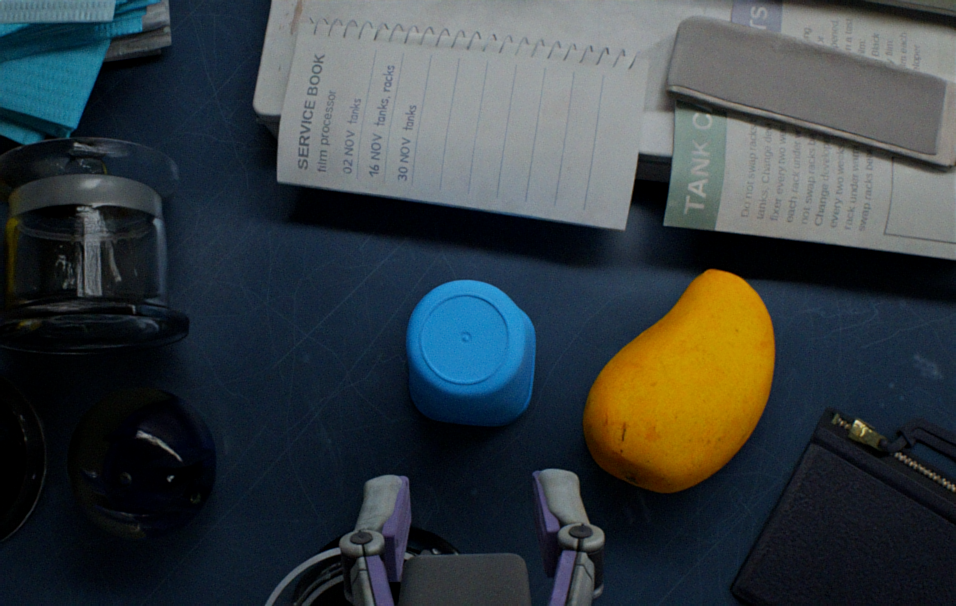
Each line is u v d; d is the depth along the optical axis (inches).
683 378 14.68
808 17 15.50
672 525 16.61
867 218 14.94
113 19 17.76
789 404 16.36
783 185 15.22
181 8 20.48
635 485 15.96
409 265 18.46
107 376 19.71
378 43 17.31
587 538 8.43
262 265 19.20
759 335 14.98
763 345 14.98
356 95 17.27
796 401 16.33
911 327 15.94
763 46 15.21
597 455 15.72
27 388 20.14
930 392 15.70
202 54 20.19
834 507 15.69
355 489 18.13
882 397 15.93
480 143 16.61
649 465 14.84
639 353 15.40
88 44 18.02
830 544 15.62
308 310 18.84
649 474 14.95
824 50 14.85
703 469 14.79
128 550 19.09
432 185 17.11
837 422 15.96
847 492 15.67
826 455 15.86
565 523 8.83
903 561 15.23
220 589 18.51
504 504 17.41
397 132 17.01
